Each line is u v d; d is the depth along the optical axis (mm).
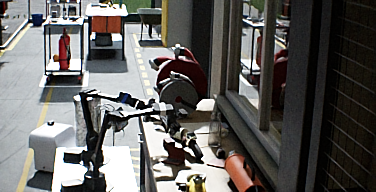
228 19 4244
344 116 1830
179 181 2969
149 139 3610
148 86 8370
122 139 6182
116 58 10173
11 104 7274
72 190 3125
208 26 5663
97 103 5200
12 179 5049
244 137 3486
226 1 4206
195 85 4184
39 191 4842
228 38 4272
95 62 9810
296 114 1875
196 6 5593
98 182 3161
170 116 3271
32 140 5165
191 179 2813
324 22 1627
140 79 8755
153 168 3163
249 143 3386
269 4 3255
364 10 1743
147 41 11879
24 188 4883
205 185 2969
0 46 10680
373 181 1860
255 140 3440
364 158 1883
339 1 1573
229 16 4230
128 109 7245
